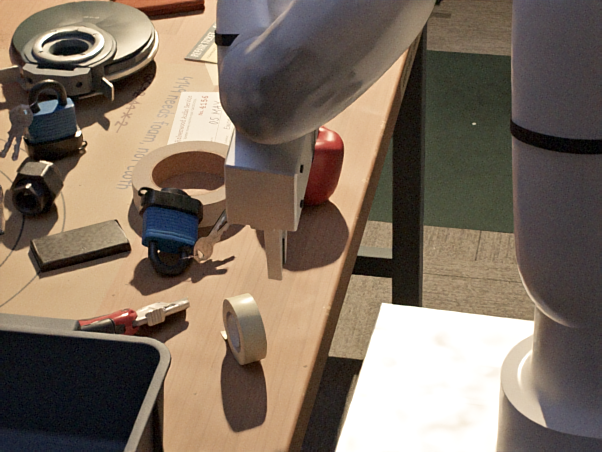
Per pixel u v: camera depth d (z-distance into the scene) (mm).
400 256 2536
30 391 1222
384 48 976
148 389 1137
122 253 1445
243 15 1031
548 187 921
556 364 1119
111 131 1620
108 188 1534
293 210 1128
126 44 1689
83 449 1228
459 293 2802
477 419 1243
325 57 978
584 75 873
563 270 950
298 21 972
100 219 1491
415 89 2359
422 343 1322
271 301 1380
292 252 1439
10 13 1842
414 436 1230
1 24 1820
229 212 1142
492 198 3037
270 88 1000
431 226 2973
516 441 1155
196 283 1405
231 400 1276
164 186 1534
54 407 1226
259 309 1372
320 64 982
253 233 1465
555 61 875
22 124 1542
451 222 2978
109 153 1586
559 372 1120
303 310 1369
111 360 1193
